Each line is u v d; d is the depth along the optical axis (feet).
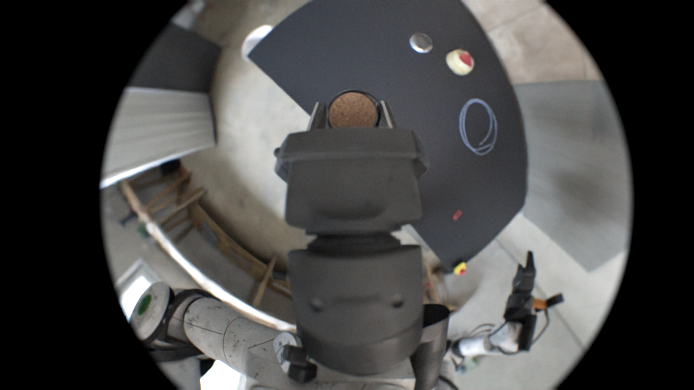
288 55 0.628
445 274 5.564
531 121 0.910
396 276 0.169
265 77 2.043
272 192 3.553
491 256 4.573
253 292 3.802
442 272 6.050
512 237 3.280
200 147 1.834
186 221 2.590
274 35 0.471
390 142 0.279
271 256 4.751
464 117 1.009
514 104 0.889
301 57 0.665
